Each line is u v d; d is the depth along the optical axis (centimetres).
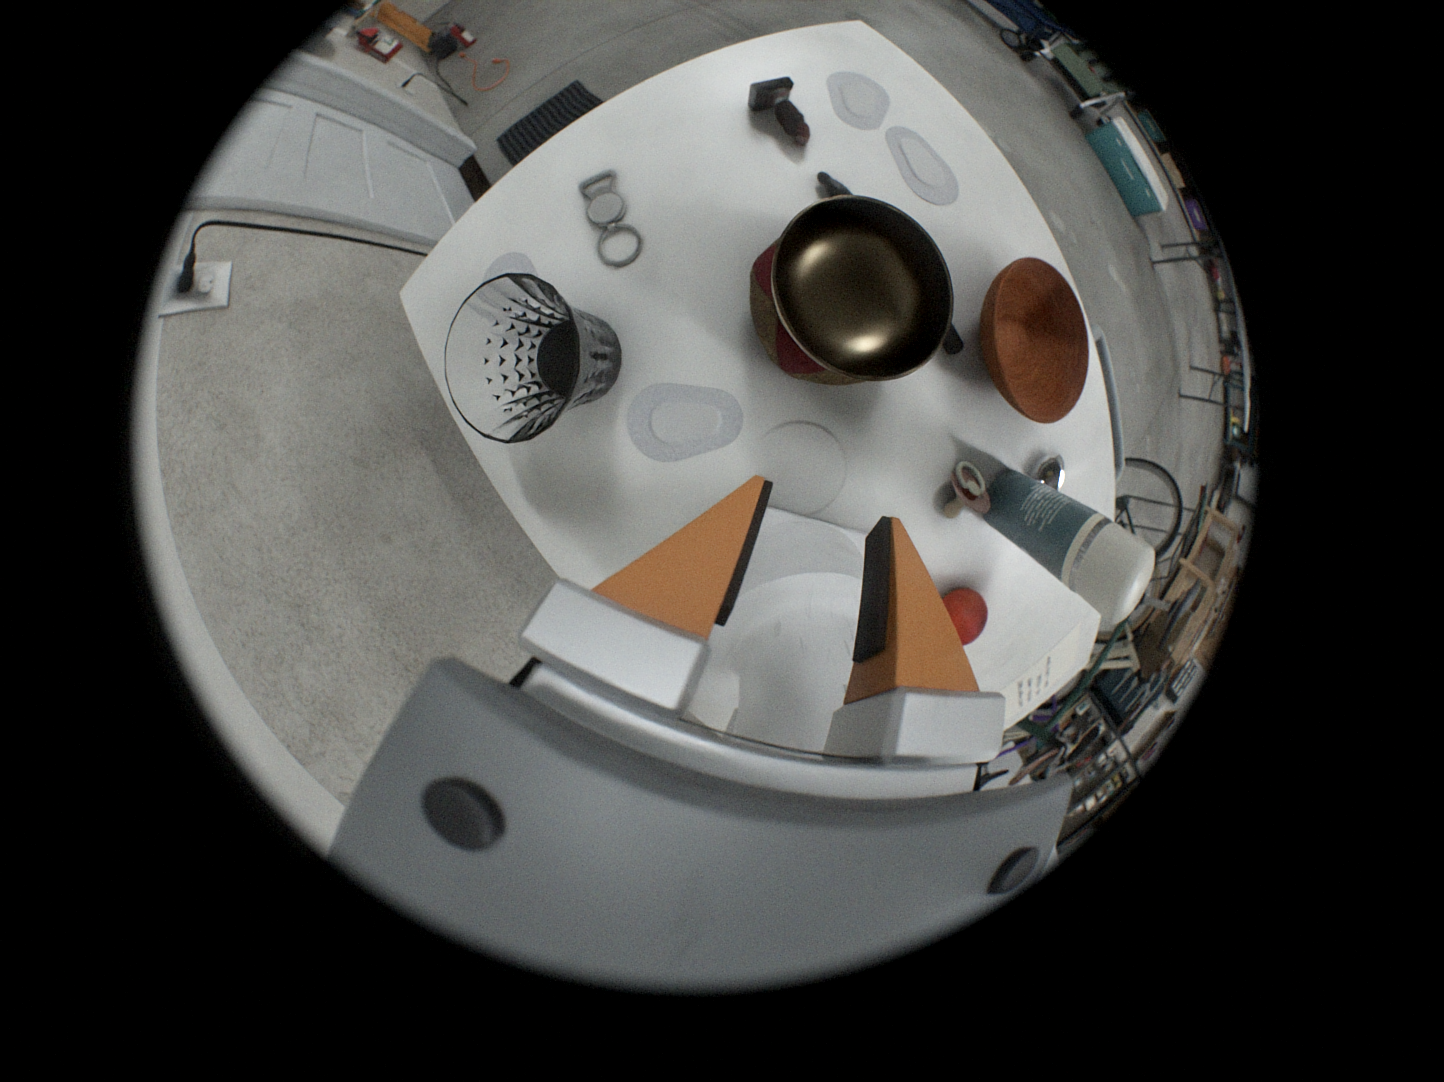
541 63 83.7
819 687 12.1
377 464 28.0
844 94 17.0
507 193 22.4
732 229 21.5
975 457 22.4
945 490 23.3
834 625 16.2
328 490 20.9
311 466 19.7
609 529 27.3
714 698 20.9
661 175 21.0
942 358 21.4
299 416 19.6
